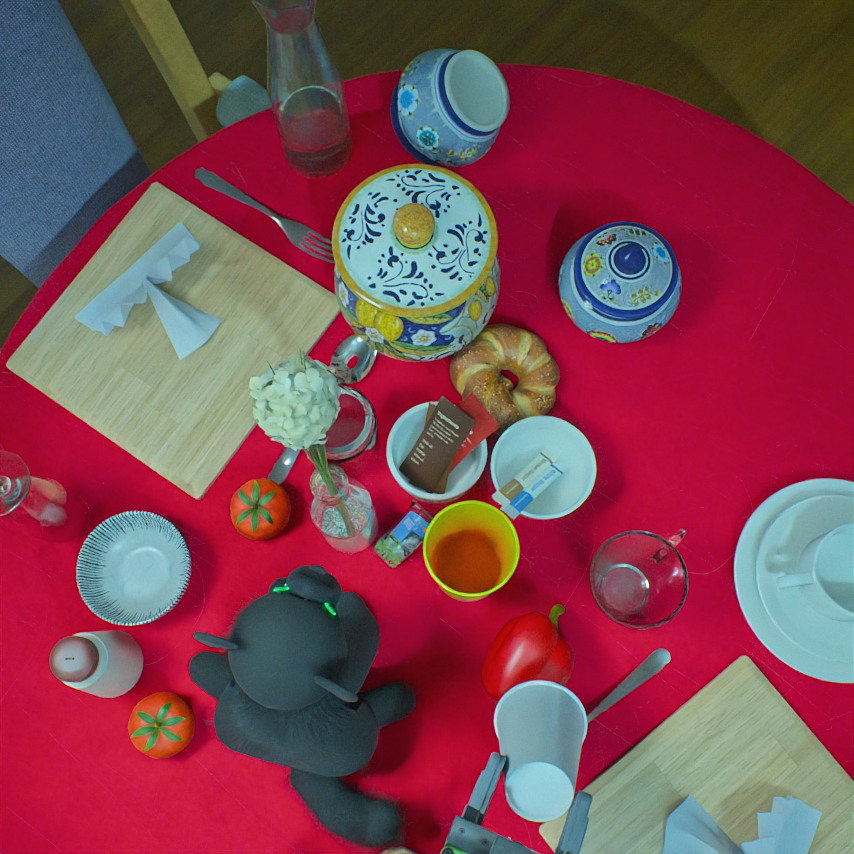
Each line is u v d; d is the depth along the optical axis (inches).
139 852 35.81
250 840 35.82
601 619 37.54
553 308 40.82
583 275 37.46
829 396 39.57
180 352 40.11
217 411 39.53
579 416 39.61
